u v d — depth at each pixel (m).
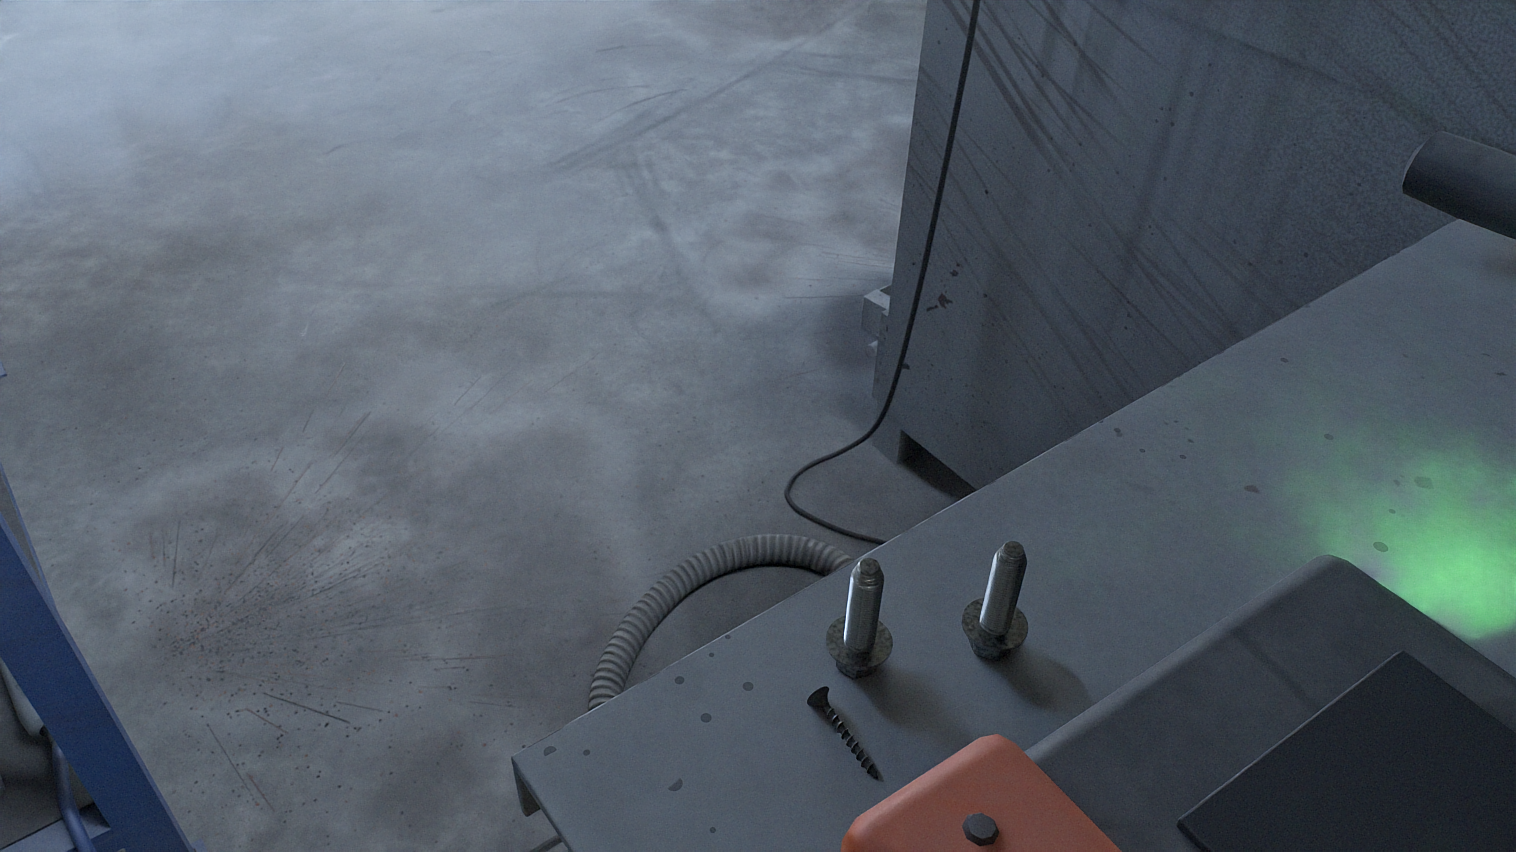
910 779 0.339
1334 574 0.334
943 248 1.632
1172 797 0.279
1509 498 0.434
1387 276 0.546
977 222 1.556
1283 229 1.192
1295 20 1.098
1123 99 1.291
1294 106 1.133
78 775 1.161
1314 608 0.324
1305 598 0.327
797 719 0.354
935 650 0.375
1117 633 0.382
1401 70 1.037
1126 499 0.430
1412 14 1.012
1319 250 1.169
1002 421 1.671
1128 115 1.293
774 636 0.378
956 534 0.414
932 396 1.786
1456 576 0.404
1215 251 1.269
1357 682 0.301
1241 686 0.303
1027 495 0.430
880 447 1.956
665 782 0.337
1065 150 1.386
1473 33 0.979
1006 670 0.370
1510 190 0.520
